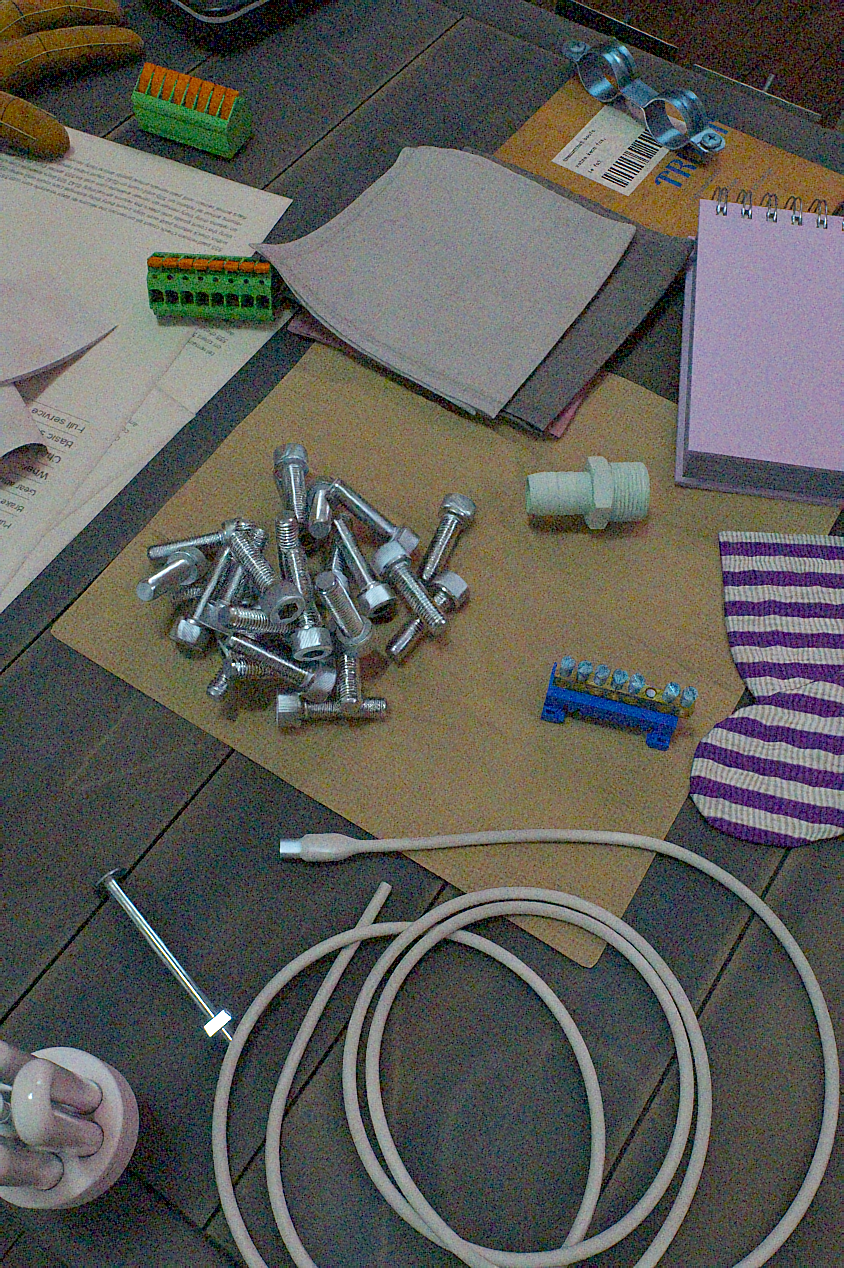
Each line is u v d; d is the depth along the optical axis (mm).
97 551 481
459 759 434
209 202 592
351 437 514
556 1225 356
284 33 669
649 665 455
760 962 399
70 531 486
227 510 492
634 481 467
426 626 445
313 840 410
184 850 416
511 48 665
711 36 2135
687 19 2160
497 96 642
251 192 597
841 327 512
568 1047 383
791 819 422
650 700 422
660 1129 371
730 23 2157
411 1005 389
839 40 2135
